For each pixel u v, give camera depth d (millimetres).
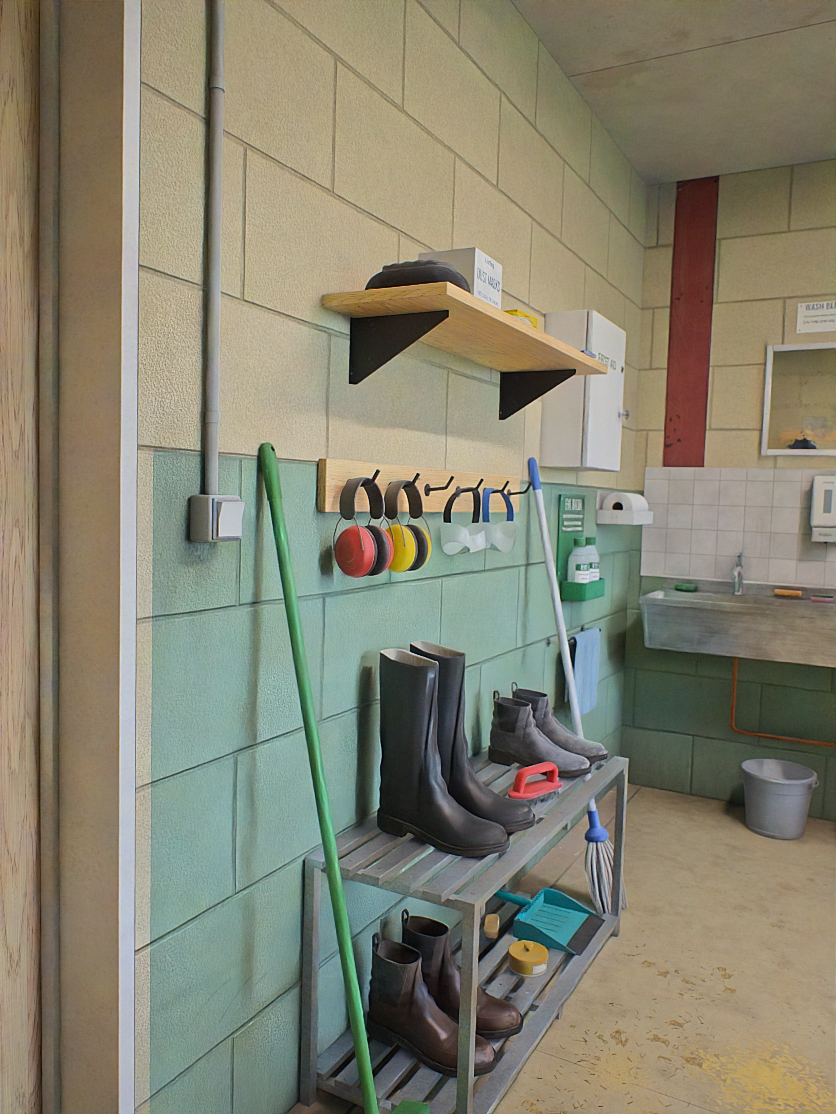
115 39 1161
